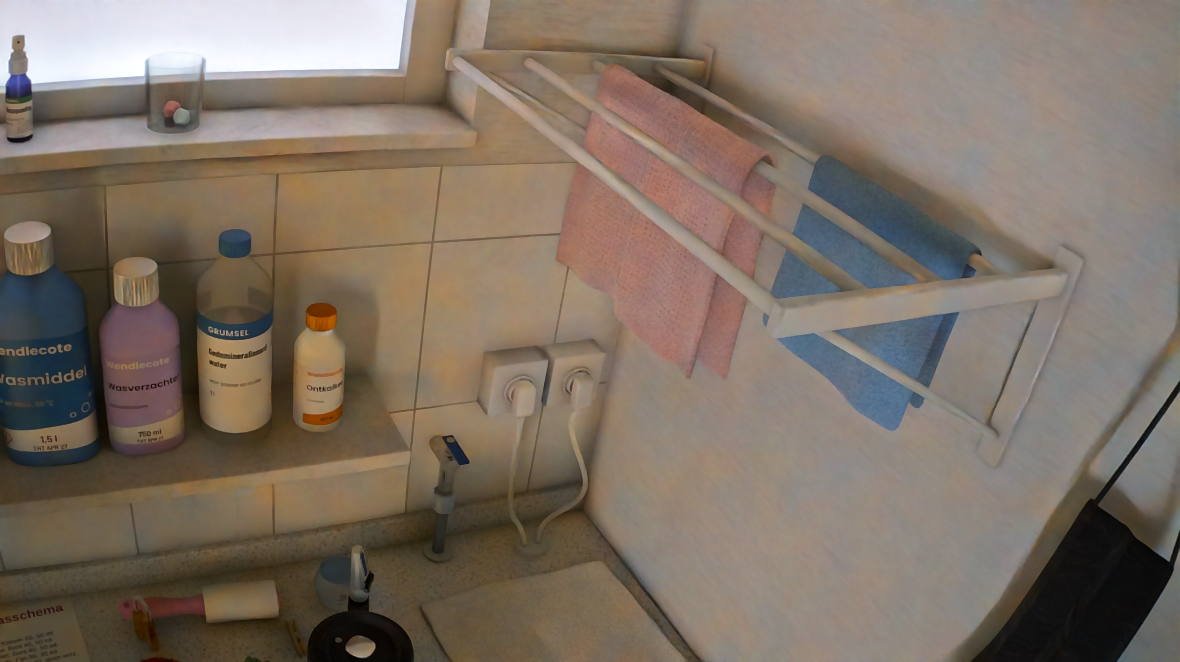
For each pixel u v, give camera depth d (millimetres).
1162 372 677
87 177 940
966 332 864
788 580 1123
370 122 1097
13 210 911
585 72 1092
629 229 1024
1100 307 728
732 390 1192
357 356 1225
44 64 964
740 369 1175
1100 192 716
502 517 1479
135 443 997
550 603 1350
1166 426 675
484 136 1155
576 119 1204
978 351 853
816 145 1019
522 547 1439
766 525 1154
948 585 900
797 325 602
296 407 1104
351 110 1126
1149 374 688
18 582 1113
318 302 1158
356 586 1162
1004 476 833
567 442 1483
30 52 948
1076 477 760
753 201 901
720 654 1257
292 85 1103
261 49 1091
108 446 1010
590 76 1181
